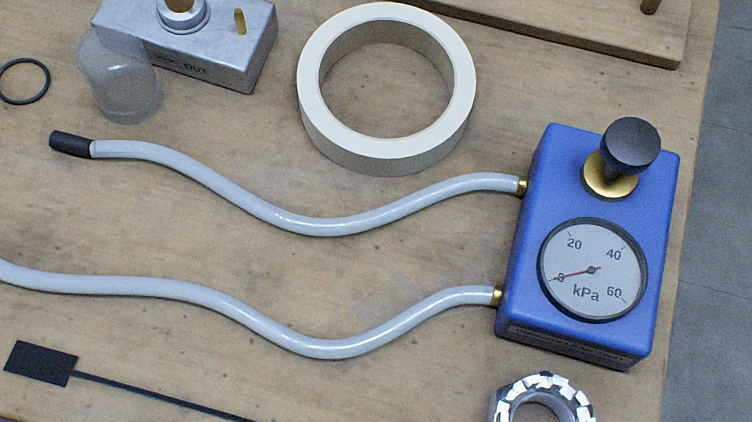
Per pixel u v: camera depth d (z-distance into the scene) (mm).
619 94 478
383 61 482
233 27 457
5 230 436
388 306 426
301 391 409
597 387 414
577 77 482
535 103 475
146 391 404
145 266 431
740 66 1504
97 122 462
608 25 482
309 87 446
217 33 455
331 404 407
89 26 485
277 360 414
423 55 485
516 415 407
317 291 428
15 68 473
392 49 486
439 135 438
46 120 461
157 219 441
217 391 408
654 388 415
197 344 416
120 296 424
